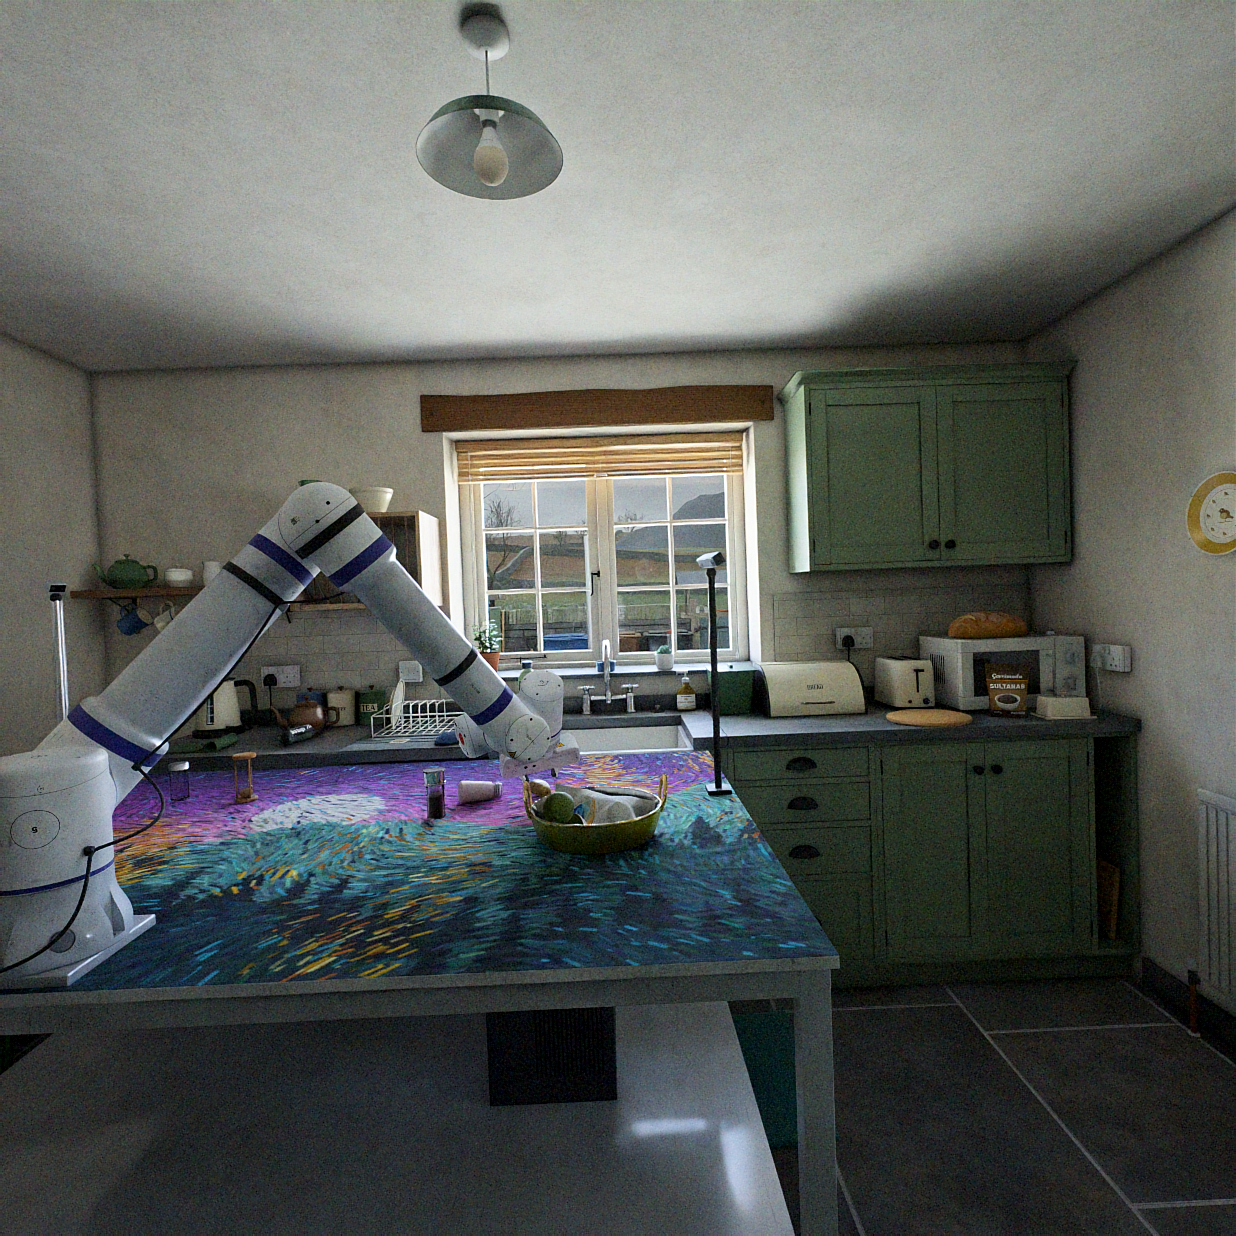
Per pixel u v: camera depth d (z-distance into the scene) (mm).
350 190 1704
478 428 2911
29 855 974
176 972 987
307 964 996
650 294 2355
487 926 1093
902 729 2345
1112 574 2469
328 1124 1562
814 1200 983
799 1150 1016
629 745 2769
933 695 2674
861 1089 1937
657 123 1504
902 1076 1982
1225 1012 2058
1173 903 2248
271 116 1439
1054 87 1438
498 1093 1597
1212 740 2077
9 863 968
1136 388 2324
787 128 1536
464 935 1066
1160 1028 2150
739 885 1211
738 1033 2193
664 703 2942
